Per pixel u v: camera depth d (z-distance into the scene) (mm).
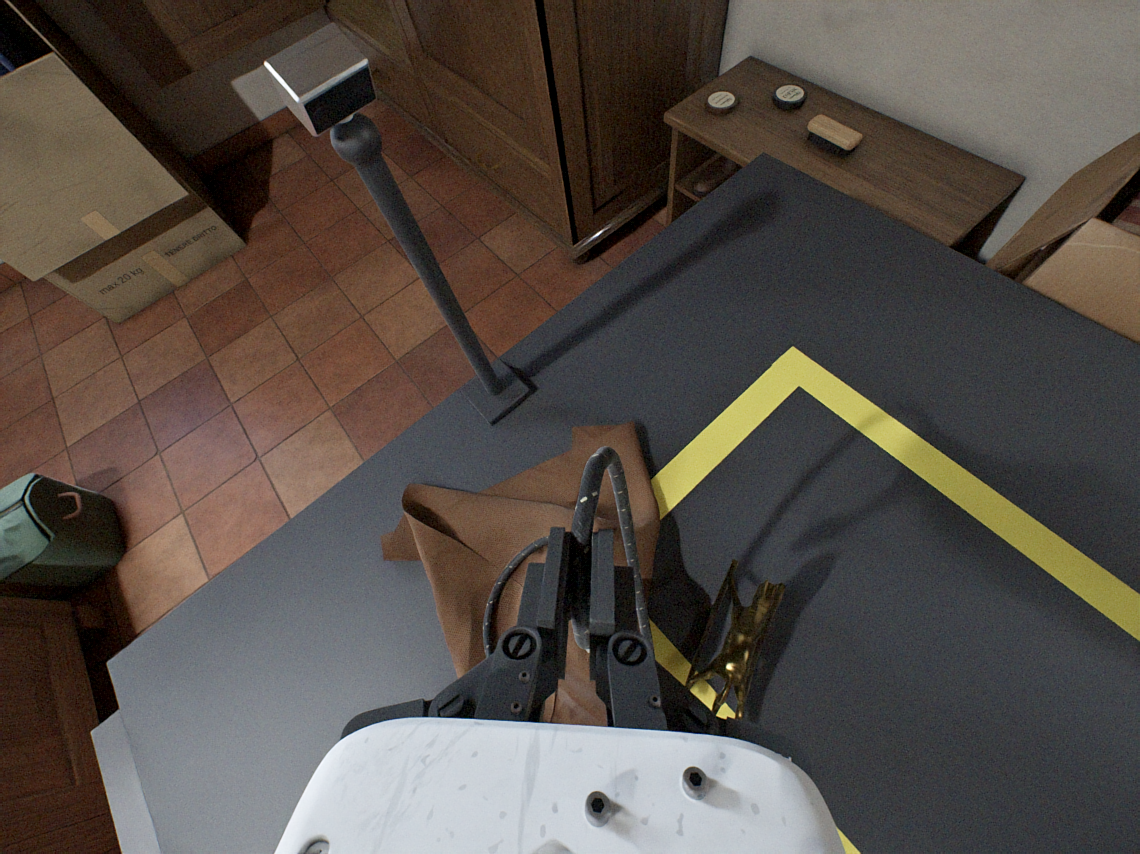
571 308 597
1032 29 855
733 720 118
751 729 116
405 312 1635
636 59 1179
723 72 1392
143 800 419
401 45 1680
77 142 1375
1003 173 999
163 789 418
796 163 1087
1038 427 462
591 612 136
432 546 461
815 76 1197
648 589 401
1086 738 357
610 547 157
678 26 1195
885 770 364
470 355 466
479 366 484
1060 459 447
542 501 490
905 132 1087
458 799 86
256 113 2103
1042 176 972
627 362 552
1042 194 991
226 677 453
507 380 548
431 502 494
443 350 1544
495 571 462
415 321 1612
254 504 1381
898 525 439
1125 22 769
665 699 121
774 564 437
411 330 1596
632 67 1188
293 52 232
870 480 460
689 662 411
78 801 965
